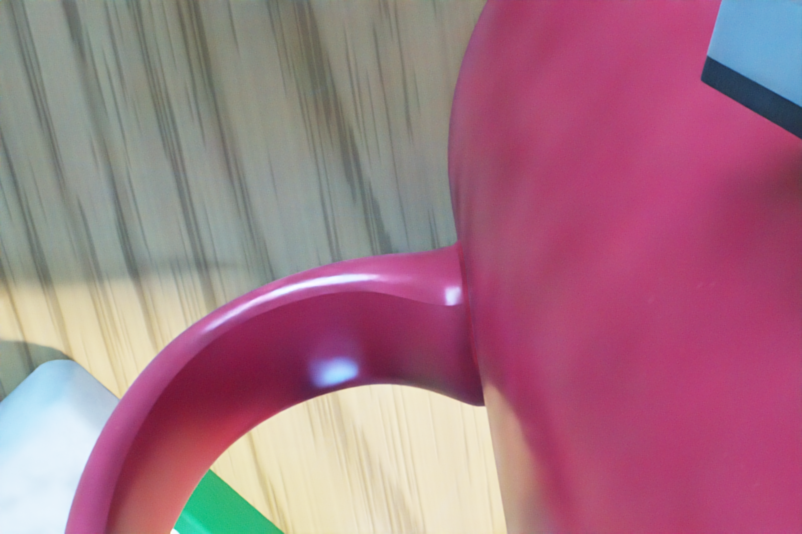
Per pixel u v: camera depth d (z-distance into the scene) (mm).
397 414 211
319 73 182
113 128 182
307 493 217
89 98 180
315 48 180
